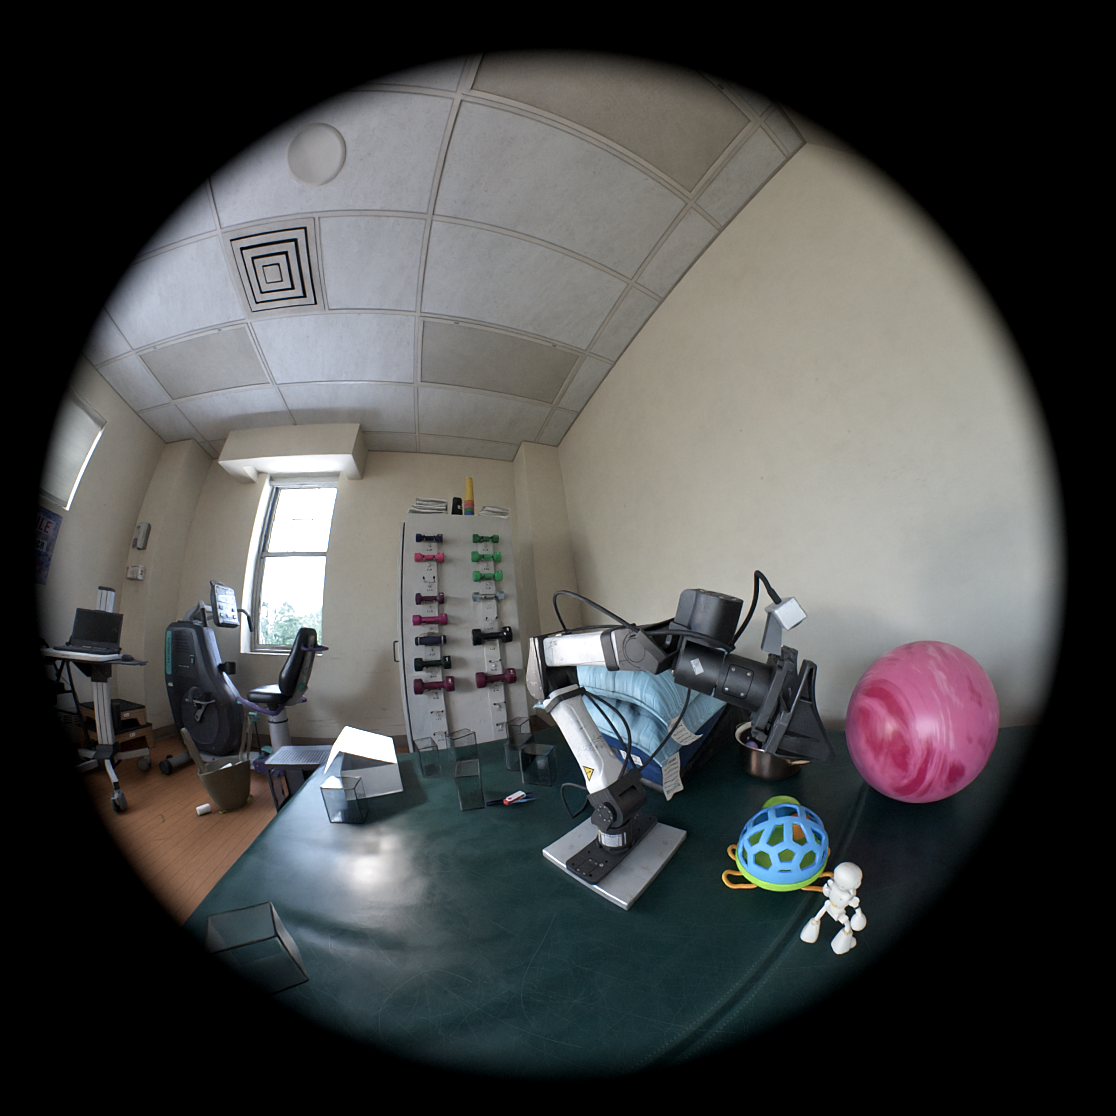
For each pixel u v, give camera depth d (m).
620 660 0.339
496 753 0.801
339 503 2.053
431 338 1.337
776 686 0.196
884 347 0.318
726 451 1.029
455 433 2.323
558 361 1.687
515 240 0.817
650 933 0.145
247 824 0.455
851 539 0.577
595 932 0.162
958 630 0.231
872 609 0.505
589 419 2.126
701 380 1.088
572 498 2.451
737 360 0.879
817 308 0.472
